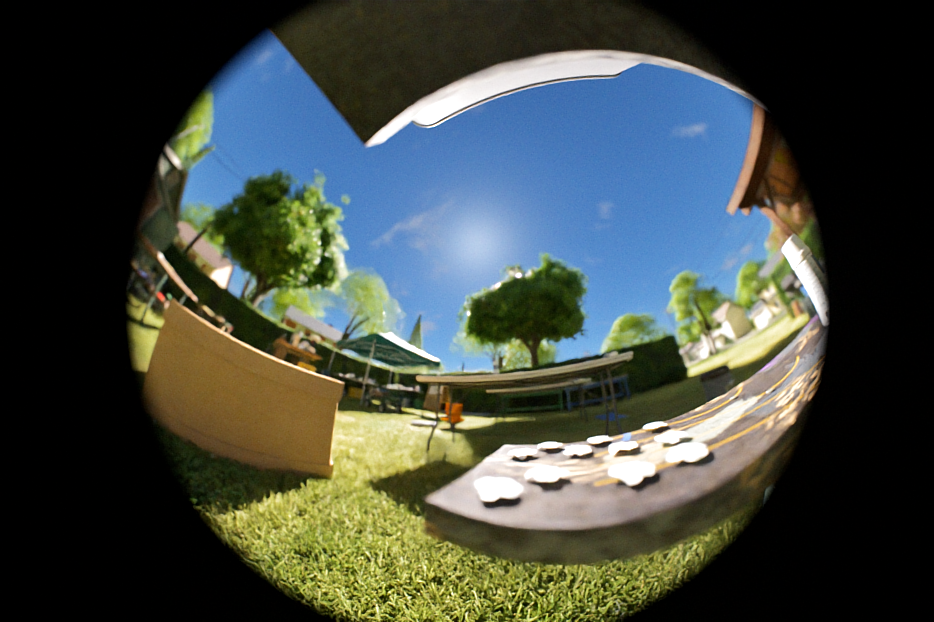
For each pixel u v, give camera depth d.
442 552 0.140
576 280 6.032
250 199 1.962
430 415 3.637
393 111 0.073
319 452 0.378
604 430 1.287
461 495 0.086
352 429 1.168
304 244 3.267
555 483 0.094
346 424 1.229
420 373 7.278
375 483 0.432
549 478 0.096
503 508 0.068
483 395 5.558
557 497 0.071
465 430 2.119
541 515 0.054
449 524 0.058
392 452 0.885
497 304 5.855
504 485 0.094
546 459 0.157
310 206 4.371
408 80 0.053
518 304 6.365
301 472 0.262
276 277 2.973
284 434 0.299
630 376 3.708
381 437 1.222
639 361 3.777
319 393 0.505
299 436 0.348
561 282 6.653
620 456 0.105
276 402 0.333
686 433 0.074
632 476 0.057
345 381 5.147
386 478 0.508
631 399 2.773
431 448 1.159
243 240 2.118
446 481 0.601
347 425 1.227
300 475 0.250
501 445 1.305
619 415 1.796
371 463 0.635
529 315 5.986
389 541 0.144
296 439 0.330
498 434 1.901
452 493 0.088
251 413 0.222
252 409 0.232
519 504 0.071
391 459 0.758
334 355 5.035
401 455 0.852
